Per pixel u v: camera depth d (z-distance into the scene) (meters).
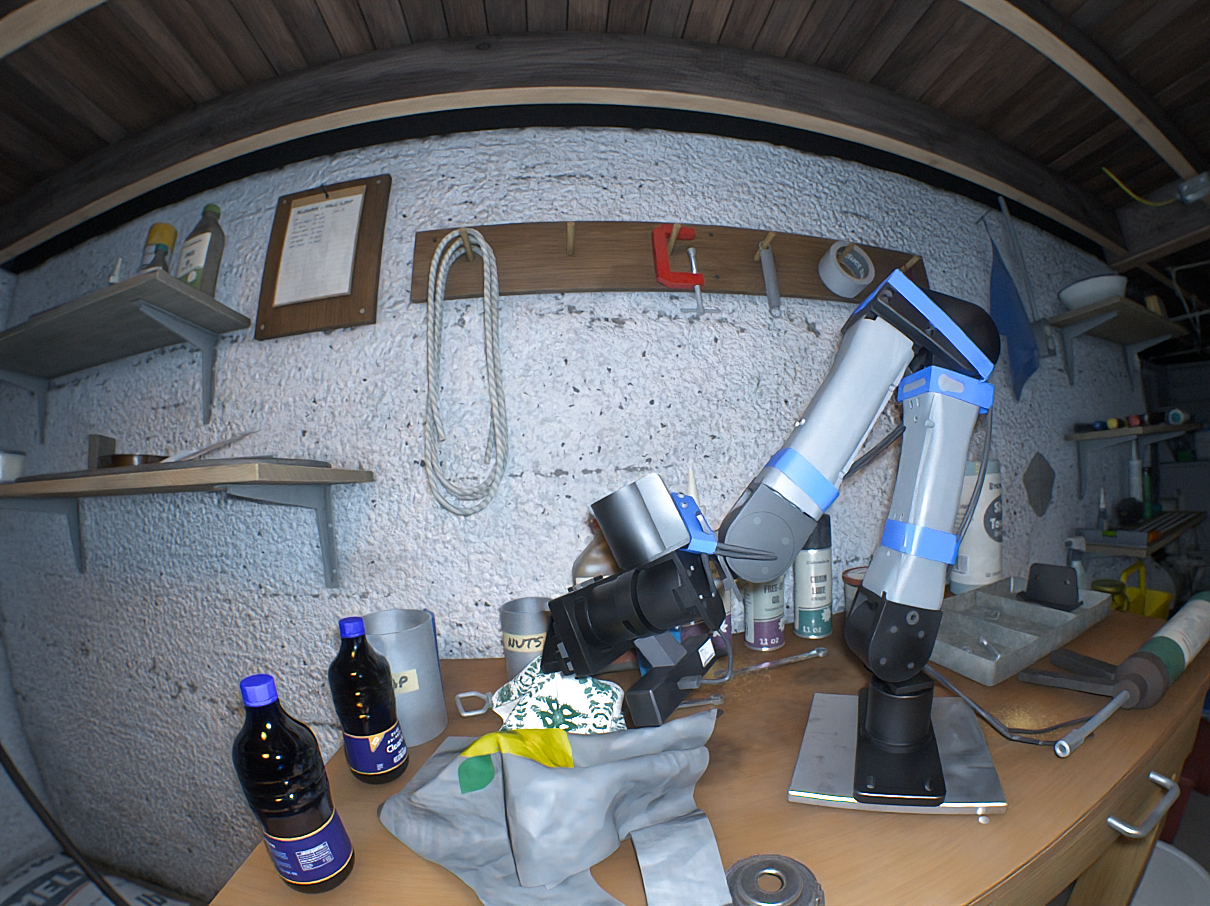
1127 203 0.842
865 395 0.306
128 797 0.502
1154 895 0.236
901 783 0.244
